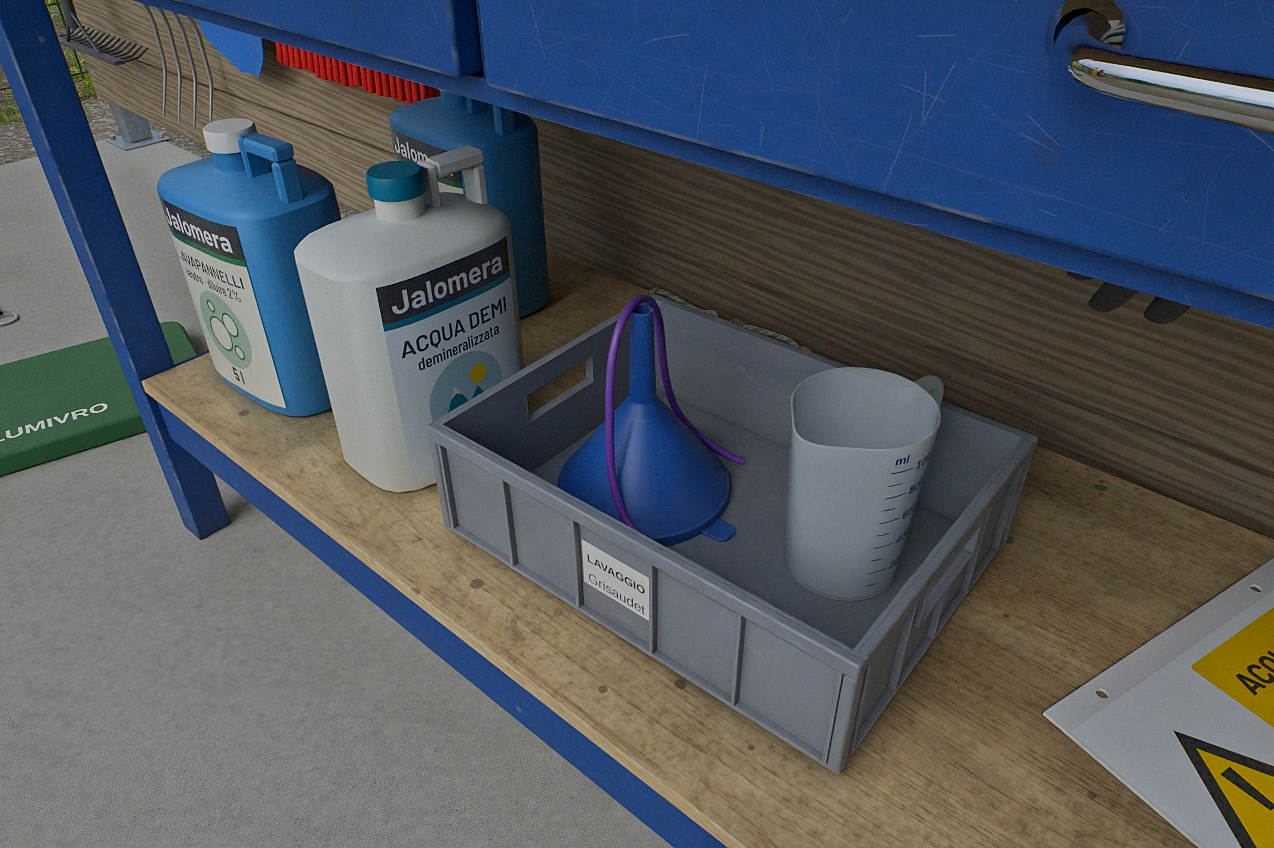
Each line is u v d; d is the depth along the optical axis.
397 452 0.842
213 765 0.918
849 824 0.599
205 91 1.955
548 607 0.756
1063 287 0.912
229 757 0.925
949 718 0.665
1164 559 0.795
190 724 0.957
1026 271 0.930
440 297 0.790
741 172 0.363
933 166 0.294
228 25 0.577
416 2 0.426
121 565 1.150
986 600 0.758
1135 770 0.625
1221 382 0.853
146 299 1.012
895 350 1.078
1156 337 0.873
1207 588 0.767
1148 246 0.262
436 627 0.795
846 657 0.559
